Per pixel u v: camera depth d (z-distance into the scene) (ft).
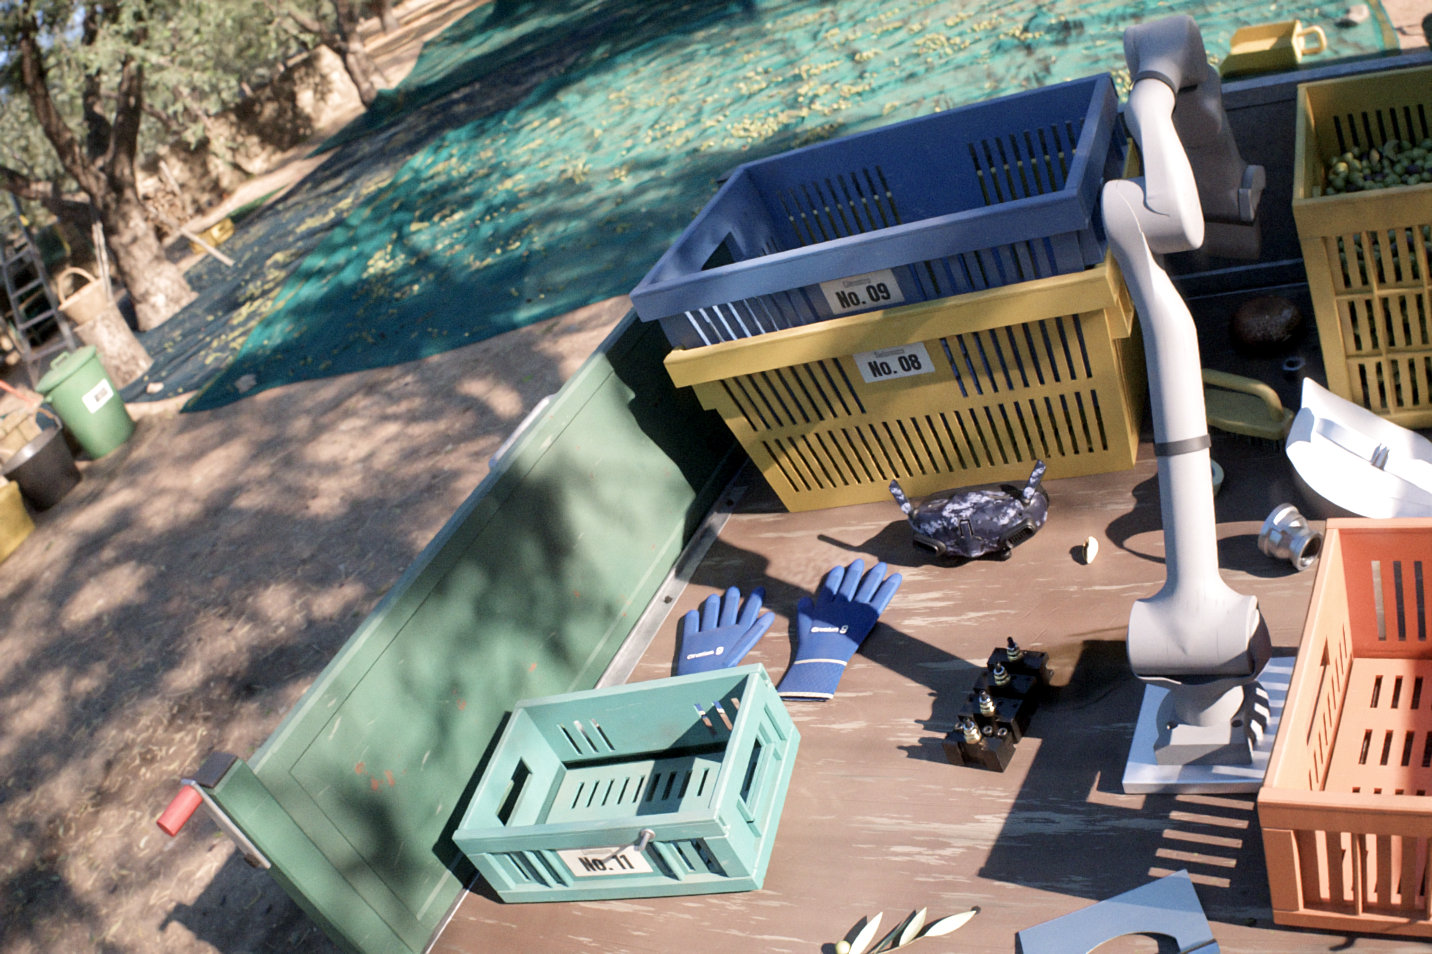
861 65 19.803
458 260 20.332
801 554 5.096
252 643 11.664
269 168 50.901
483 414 13.897
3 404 34.214
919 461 5.231
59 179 90.367
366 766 3.948
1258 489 4.124
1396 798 2.266
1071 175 3.954
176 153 48.452
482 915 4.088
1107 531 4.337
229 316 26.160
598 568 5.020
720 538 5.474
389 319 19.196
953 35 19.110
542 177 22.833
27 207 77.439
